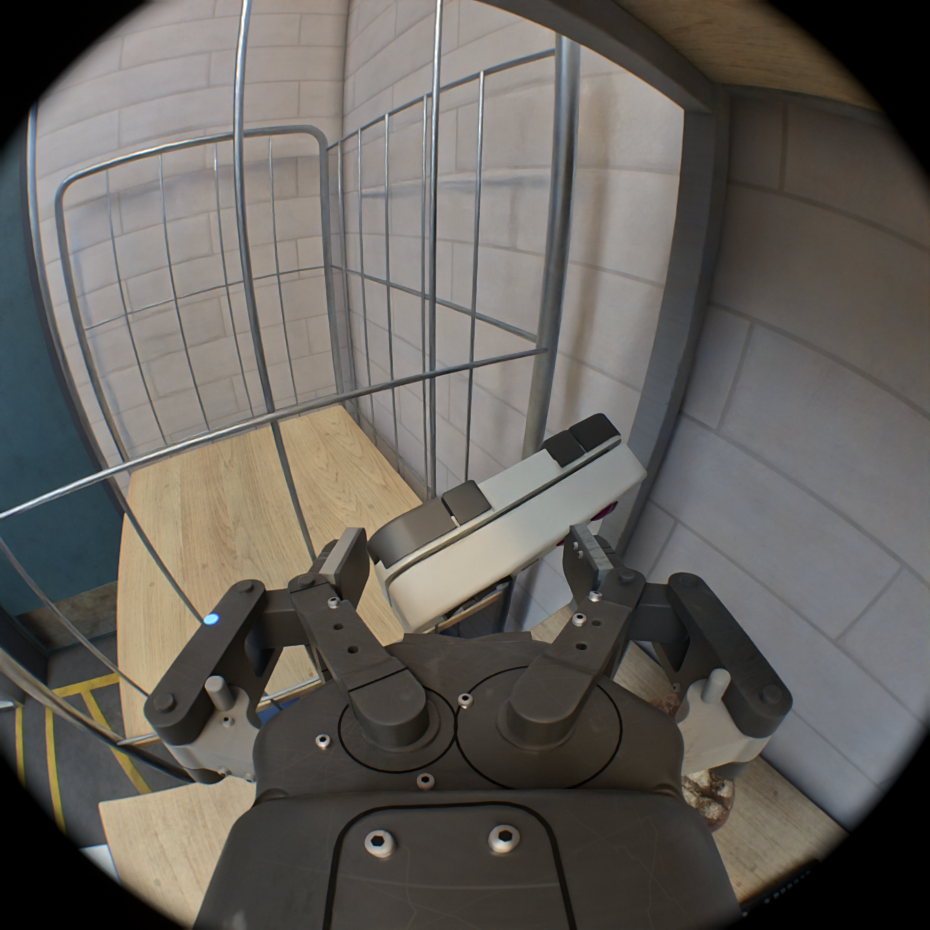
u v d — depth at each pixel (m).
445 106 0.438
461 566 0.130
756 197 0.198
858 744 0.171
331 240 0.896
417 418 0.849
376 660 0.071
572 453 0.157
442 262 0.590
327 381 1.104
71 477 0.845
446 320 0.634
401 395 0.887
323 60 0.592
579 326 0.409
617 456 0.162
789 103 0.122
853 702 0.189
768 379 0.248
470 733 0.059
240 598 0.095
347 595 0.120
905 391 0.145
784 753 0.259
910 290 0.119
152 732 0.327
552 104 0.308
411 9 0.380
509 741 0.056
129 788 0.651
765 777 0.256
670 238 0.280
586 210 0.342
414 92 0.478
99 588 1.040
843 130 0.107
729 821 0.224
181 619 0.491
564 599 0.585
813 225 0.169
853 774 0.164
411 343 0.770
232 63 0.483
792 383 0.230
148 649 0.432
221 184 0.660
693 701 0.064
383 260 0.764
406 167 0.579
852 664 0.198
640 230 0.302
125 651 0.417
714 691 0.061
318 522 0.702
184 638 0.465
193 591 0.540
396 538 0.131
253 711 0.068
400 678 0.063
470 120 0.414
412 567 0.130
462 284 0.564
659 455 0.343
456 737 0.058
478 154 0.339
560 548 0.558
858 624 0.196
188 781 0.383
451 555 0.132
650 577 0.422
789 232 0.188
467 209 0.493
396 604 0.138
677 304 0.262
